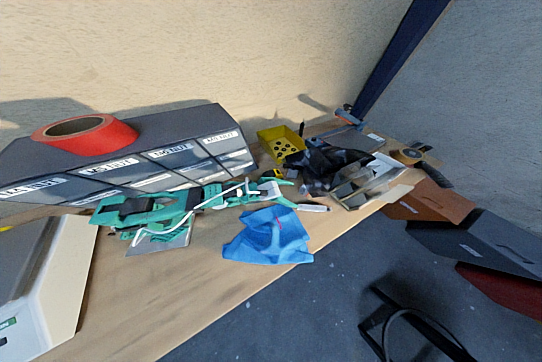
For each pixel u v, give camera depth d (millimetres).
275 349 706
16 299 218
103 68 265
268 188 209
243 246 330
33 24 200
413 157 507
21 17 192
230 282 297
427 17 427
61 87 260
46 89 254
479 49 539
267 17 312
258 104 503
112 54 256
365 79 671
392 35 520
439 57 630
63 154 234
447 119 723
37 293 233
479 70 565
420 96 758
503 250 639
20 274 234
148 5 230
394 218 1124
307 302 825
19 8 187
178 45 285
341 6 362
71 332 238
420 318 762
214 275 305
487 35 511
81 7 206
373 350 641
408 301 830
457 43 571
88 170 227
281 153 564
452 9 538
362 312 797
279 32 347
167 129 290
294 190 460
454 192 858
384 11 427
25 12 191
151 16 240
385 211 1166
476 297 843
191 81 348
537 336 738
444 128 752
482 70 560
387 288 870
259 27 321
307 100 606
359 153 438
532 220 680
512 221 741
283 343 719
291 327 757
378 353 609
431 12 417
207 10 264
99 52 247
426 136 839
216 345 714
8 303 213
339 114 458
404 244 1044
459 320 777
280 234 353
